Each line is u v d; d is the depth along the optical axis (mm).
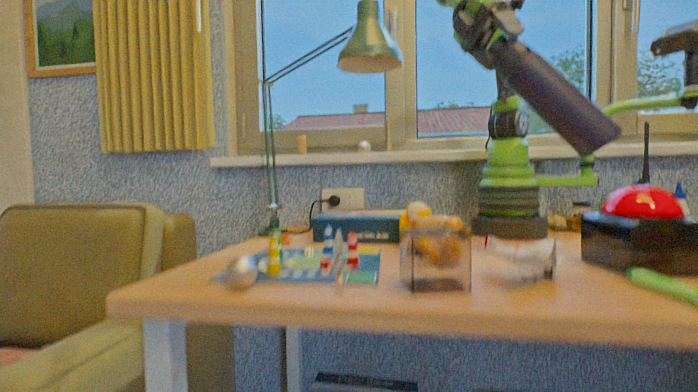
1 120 1322
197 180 1221
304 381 1190
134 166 1260
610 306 394
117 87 1198
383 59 835
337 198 1087
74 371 604
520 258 503
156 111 1160
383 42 723
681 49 748
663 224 487
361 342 1151
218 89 1191
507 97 858
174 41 1146
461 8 655
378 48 715
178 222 1075
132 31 1167
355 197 1103
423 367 1120
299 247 782
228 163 1137
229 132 1219
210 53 1191
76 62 1273
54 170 1317
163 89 1146
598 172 1010
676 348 997
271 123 1004
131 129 1205
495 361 1082
